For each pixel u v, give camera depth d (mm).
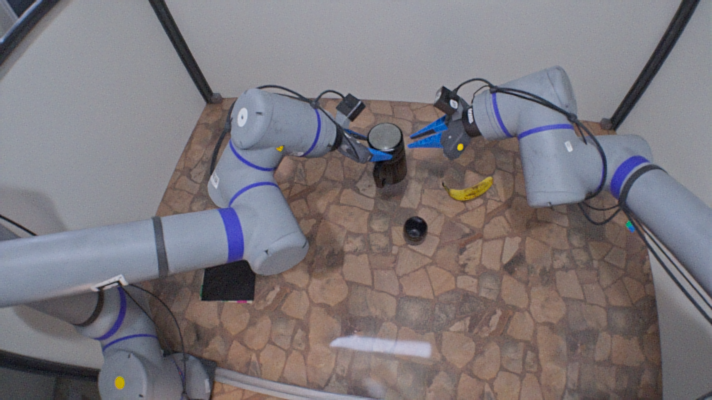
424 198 1166
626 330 870
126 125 1020
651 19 814
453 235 1091
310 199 1199
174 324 1003
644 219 400
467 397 844
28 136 645
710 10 618
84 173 859
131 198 1081
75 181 826
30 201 669
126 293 730
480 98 577
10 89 565
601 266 985
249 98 502
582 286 961
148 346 712
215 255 459
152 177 1188
